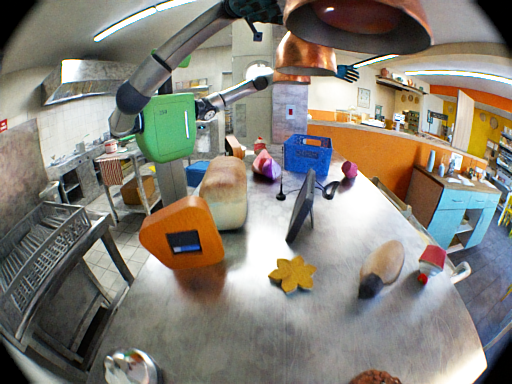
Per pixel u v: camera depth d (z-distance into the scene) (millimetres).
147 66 293
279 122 1170
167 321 229
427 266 243
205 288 296
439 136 4919
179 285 296
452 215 1015
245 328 231
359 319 224
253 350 199
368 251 359
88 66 1617
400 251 260
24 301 152
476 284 799
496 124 1706
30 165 431
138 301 251
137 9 1173
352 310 242
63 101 1846
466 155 1124
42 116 1432
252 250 384
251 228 451
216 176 418
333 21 145
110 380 88
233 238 418
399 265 236
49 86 1200
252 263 352
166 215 279
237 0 159
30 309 147
